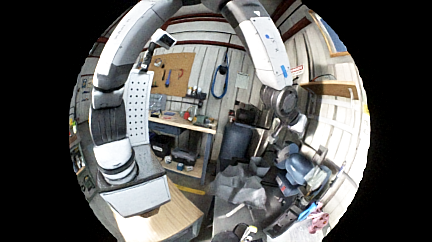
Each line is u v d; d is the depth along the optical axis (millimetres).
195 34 1176
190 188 1147
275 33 75
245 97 1520
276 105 159
